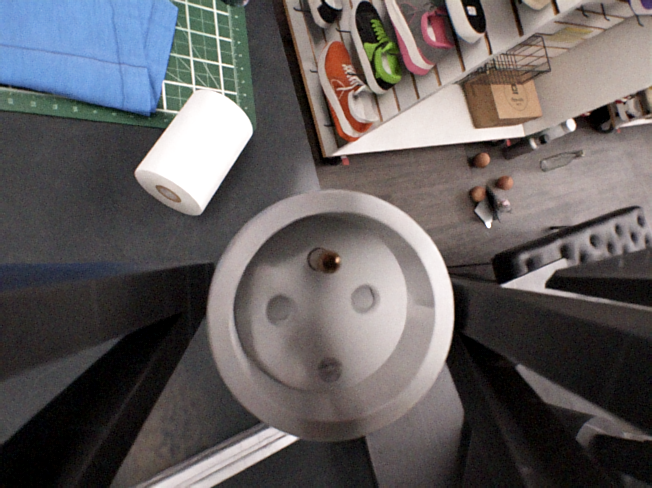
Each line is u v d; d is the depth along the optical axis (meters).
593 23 1.823
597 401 0.052
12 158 0.311
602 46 1.955
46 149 0.323
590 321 0.054
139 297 0.074
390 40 1.201
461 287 0.091
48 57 0.317
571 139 2.834
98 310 0.063
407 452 0.415
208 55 0.402
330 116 1.542
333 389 0.101
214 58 0.404
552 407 0.474
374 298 0.105
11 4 0.319
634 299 0.103
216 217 0.382
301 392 0.099
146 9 0.374
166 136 0.330
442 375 0.455
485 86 1.999
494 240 2.254
